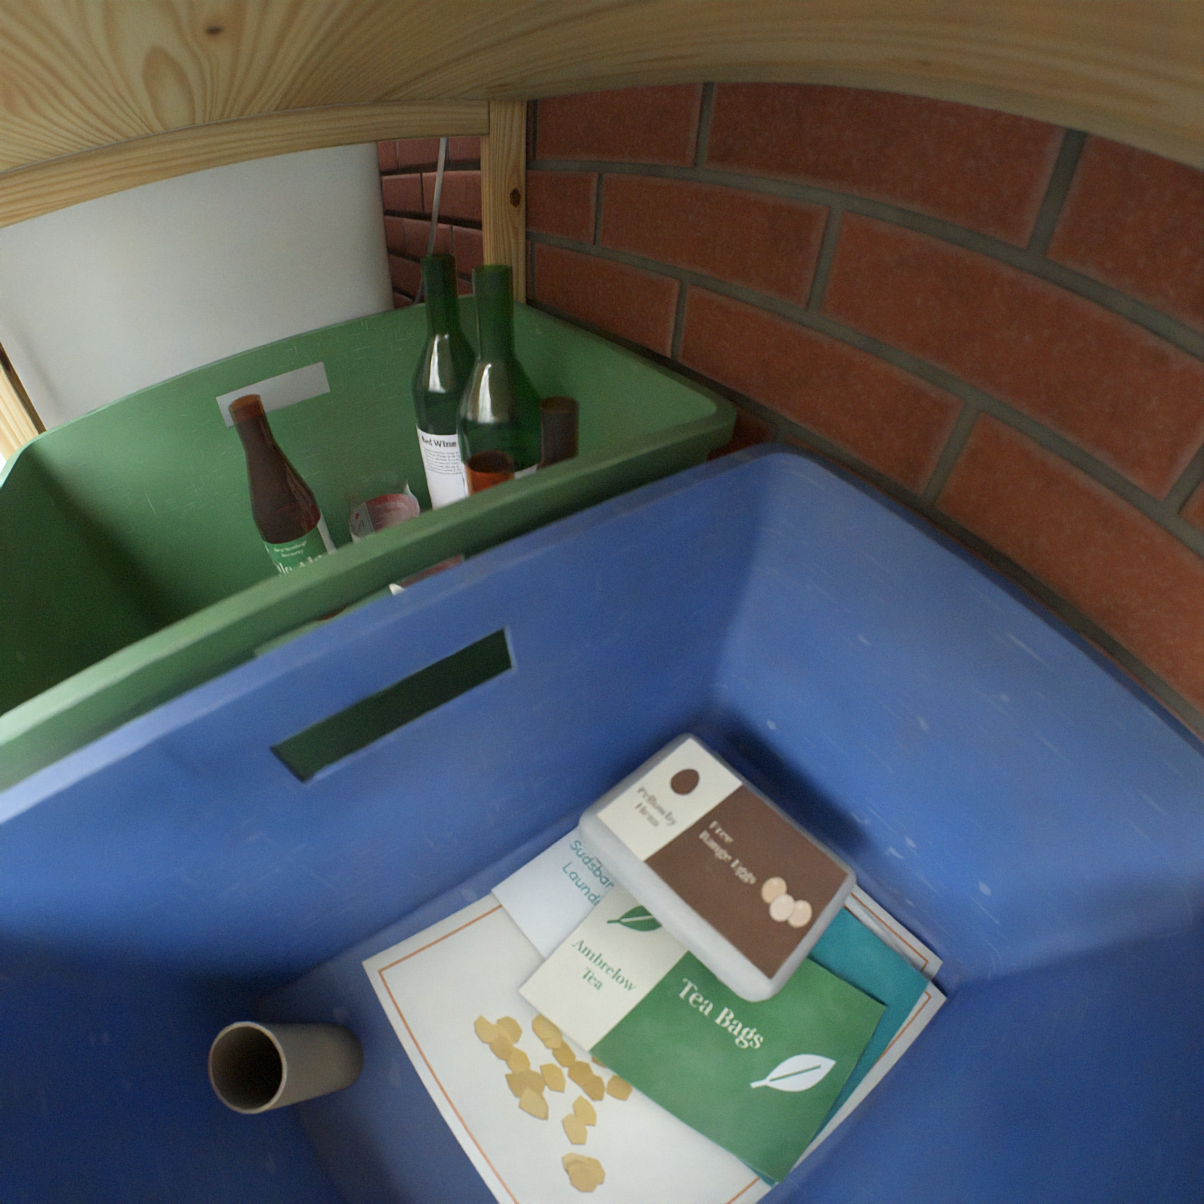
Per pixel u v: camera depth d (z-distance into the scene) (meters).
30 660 0.184
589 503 0.257
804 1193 0.170
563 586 0.204
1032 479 0.215
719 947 0.224
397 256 0.768
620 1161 0.187
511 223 0.431
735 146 0.249
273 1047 0.184
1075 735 0.180
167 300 0.301
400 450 0.486
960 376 0.224
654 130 0.283
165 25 0.071
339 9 0.095
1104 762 0.170
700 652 0.332
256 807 0.155
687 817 0.276
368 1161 0.171
